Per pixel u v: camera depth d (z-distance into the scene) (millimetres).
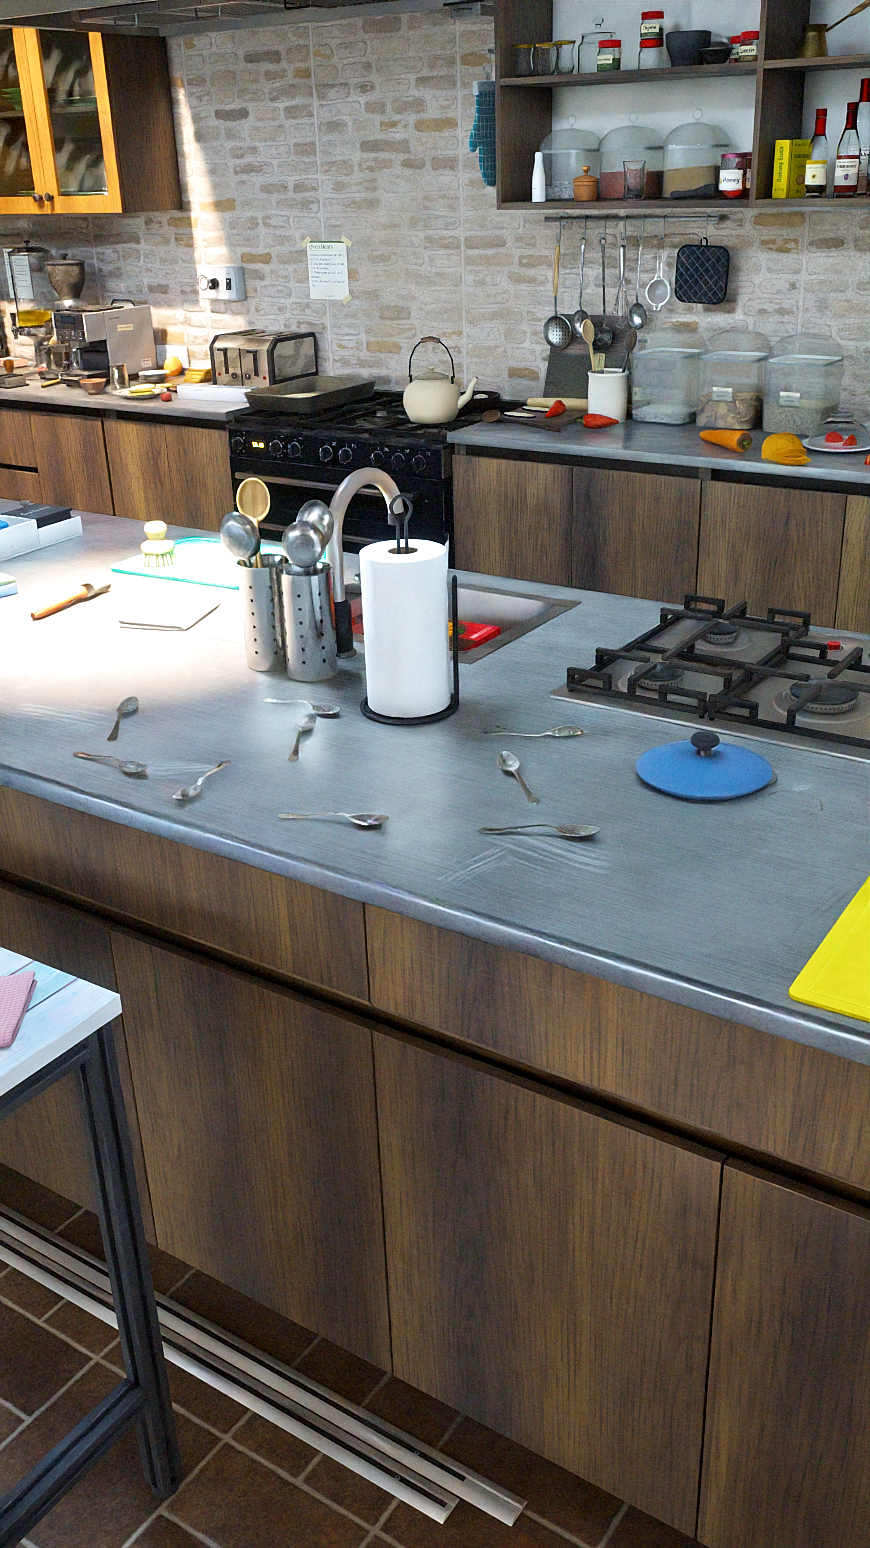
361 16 4446
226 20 4718
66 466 5214
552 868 1571
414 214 4641
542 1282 1667
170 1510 1853
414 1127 1696
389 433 4311
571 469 3984
